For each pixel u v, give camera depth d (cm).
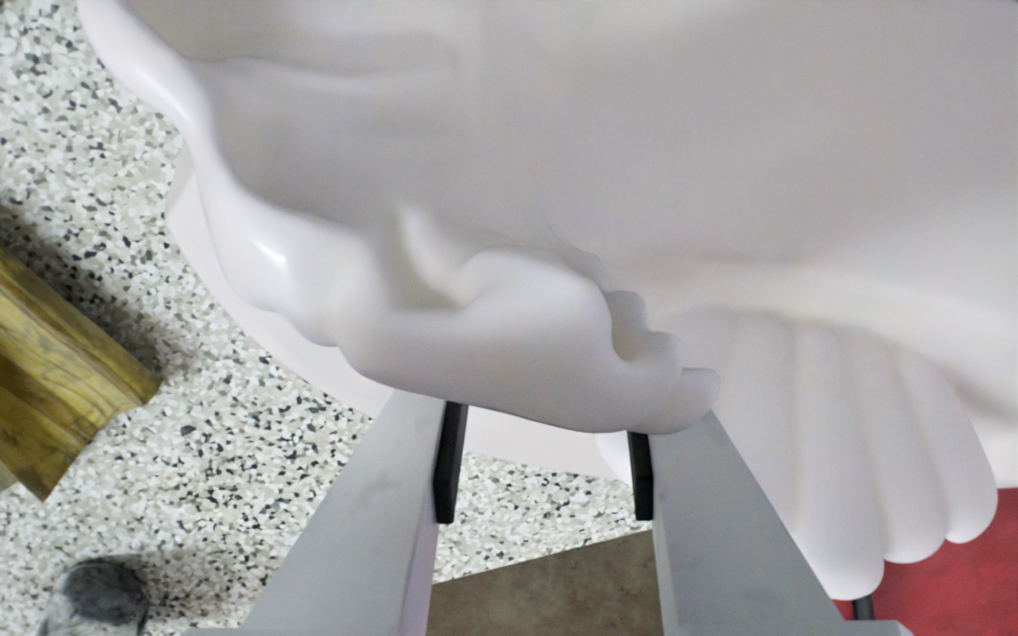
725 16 16.3
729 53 16.4
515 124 14.5
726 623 10.0
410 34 13.8
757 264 17.8
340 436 45.2
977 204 19.0
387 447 13.5
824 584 17.1
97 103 37.9
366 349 11.2
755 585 10.8
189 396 43.8
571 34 15.4
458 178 12.9
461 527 47.9
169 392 43.6
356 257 11.7
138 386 40.7
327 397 44.2
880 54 17.4
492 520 47.8
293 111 12.6
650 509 13.2
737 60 16.5
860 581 17.2
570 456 20.3
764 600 10.5
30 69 37.2
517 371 10.4
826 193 17.8
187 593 48.6
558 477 46.9
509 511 47.6
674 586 10.8
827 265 18.2
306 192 12.5
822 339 18.7
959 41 17.8
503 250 10.7
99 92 37.7
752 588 10.7
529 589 148.7
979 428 21.6
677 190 16.4
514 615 150.8
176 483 45.7
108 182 39.3
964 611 72.1
